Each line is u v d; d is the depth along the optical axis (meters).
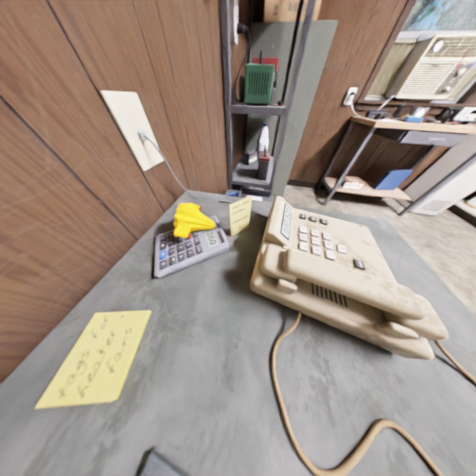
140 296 0.188
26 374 0.134
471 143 1.207
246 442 0.111
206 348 0.152
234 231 0.269
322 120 1.421
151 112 0.263
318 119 1.422
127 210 0.245
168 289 0.196
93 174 0.187
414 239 1.296
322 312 0.148
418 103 1.179
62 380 0.127
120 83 0.203
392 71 1.164
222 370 0.140
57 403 0.118
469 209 1.502
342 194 1.884
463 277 1.022
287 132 1.250
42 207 0.147
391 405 0.127
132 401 0.124
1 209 0.124
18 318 0.143
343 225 0.250
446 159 1.356
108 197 0.211
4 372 0.139
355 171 1.703
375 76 1.136
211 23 0.429
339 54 1.104
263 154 0.886
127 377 0.134
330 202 1.724
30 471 0.100
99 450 0.107
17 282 0.139
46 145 0.145
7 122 0.120
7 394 0.125
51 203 0.153
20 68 0.123
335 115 1.371
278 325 0.170
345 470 0.102
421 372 0.144
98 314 0.165
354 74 1.160
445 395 0.133
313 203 1.694
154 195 0.306
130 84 0.217
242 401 0.126
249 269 0.224
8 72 0.117
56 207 0.158
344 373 0.141
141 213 0.276
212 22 0.434
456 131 0.964
